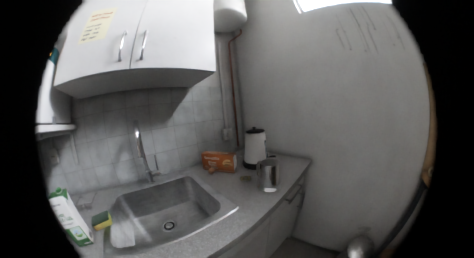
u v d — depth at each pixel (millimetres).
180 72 483
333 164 584
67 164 188
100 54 192
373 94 346
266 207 368
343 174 531
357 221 397
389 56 188
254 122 1025
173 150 718
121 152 488
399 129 231
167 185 573
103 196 314
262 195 441
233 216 342
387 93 271
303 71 642
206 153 718
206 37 500
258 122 993
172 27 375
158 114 644
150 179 533
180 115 743
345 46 392
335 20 362
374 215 299
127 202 398
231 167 664
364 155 425
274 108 860
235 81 1052
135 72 341
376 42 223
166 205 550
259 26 776
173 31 383
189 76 563
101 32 155
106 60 219
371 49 270
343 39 383
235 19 671
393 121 263
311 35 523
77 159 256
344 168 527
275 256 654
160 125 657
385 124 309
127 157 513
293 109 751
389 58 193
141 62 325
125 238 214
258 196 439
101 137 397
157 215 480
